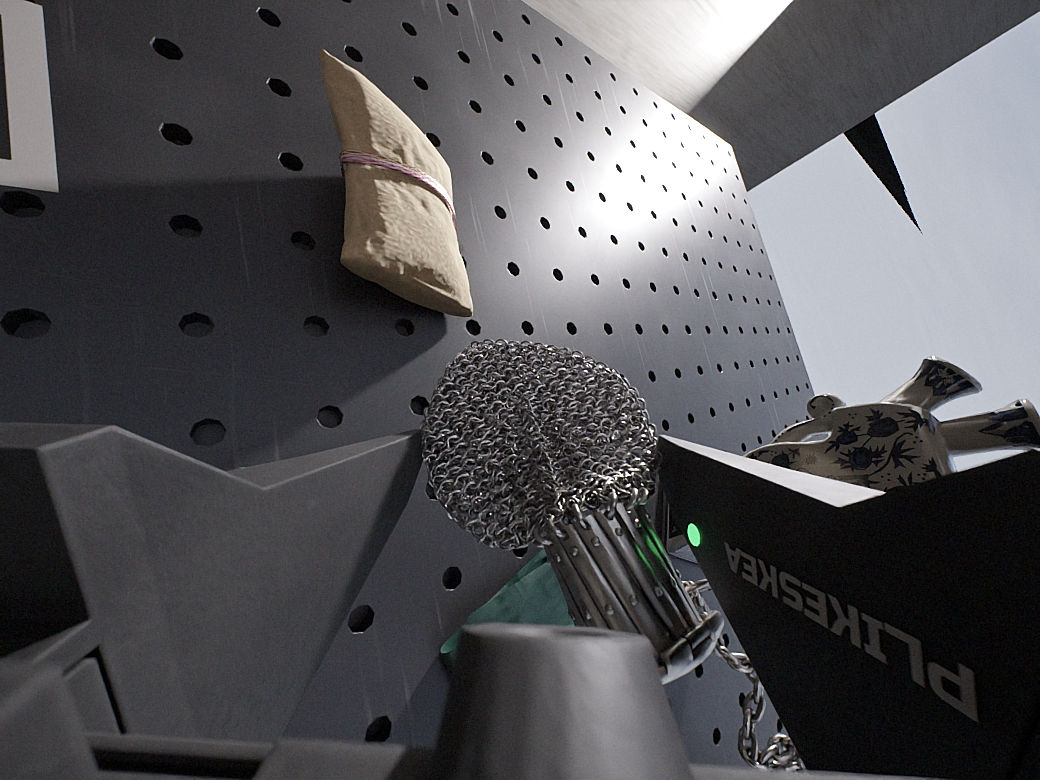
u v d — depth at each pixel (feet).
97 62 0.588
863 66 2.908
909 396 0.836
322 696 0.560
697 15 2.244
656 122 1.816
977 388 0.780
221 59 0.699
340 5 0.888
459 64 1.084
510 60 1.235
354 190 0.607
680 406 1.325
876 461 0.817
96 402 0.498
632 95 1.730
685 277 1.593
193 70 0.666
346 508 0.244
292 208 0.708
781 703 0.203
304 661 0.214
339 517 0.238
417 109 0.949
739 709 1.111
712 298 1.699
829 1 2.338
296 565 0.204
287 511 0.196
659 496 1.135
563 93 1.379
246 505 0.172
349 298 0.730
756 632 0.221
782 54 2.640
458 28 1.120
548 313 1.047
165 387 0.541
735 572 0.237
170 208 0.597
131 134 0.591
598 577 0.262
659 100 1.906
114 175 0.566
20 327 0.501
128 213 0.565
